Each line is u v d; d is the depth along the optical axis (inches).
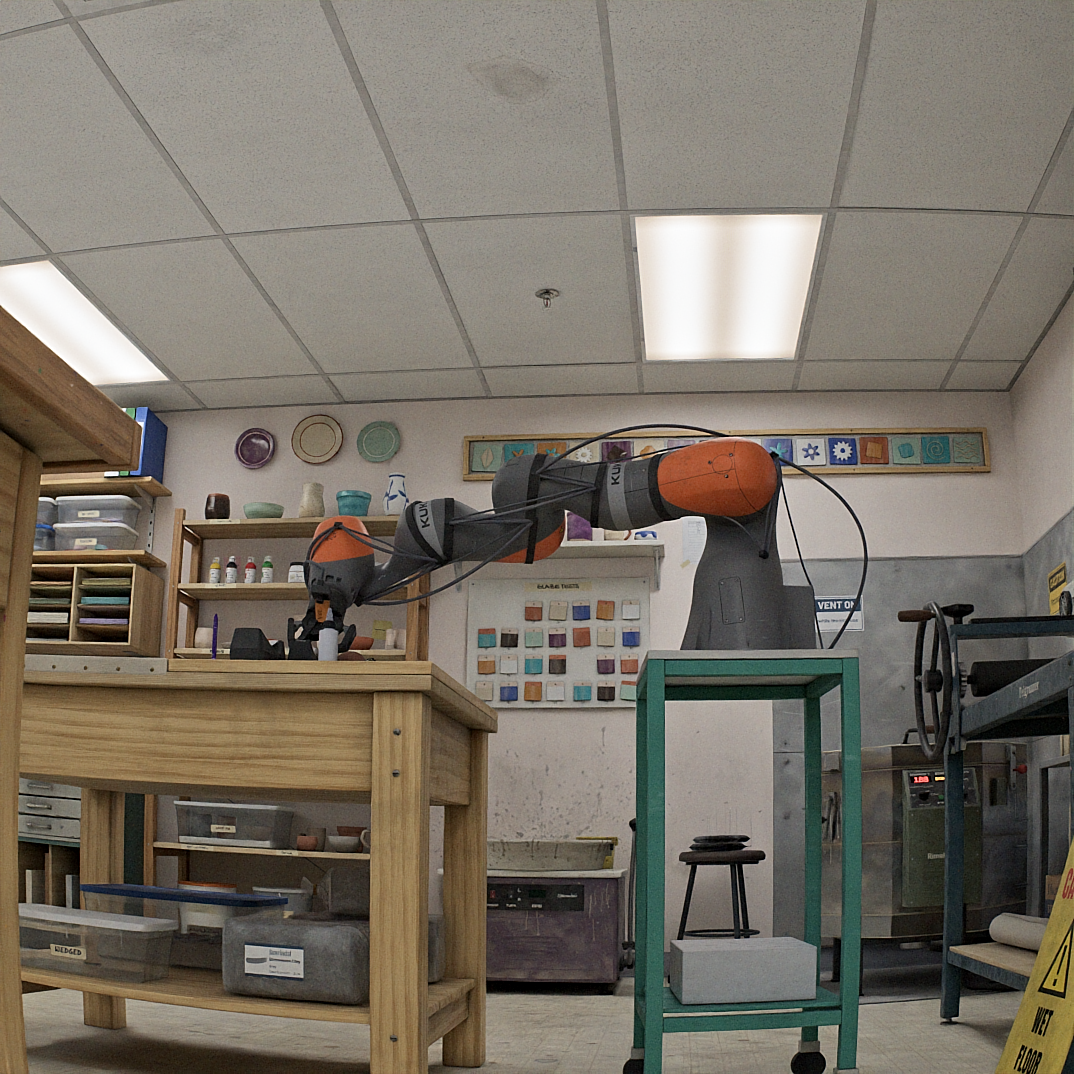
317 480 205.33
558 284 163.69
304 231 148.39
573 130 126.56
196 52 110.71
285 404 208.43
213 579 195.70
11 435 38.69
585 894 160.20
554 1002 149.79
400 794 82.09
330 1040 113.22
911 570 190.55
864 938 145.90
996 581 188.56
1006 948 107.87
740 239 150.07
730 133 126.08
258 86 117.36
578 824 187.19
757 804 185.04
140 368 191.82
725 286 163.27
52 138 123.69
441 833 188.98
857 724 84.97
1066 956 66.32
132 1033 105.24
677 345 183.22
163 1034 107.09
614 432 95.89
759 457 93.24
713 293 165.49
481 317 174.31
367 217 145.43
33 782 171.32
